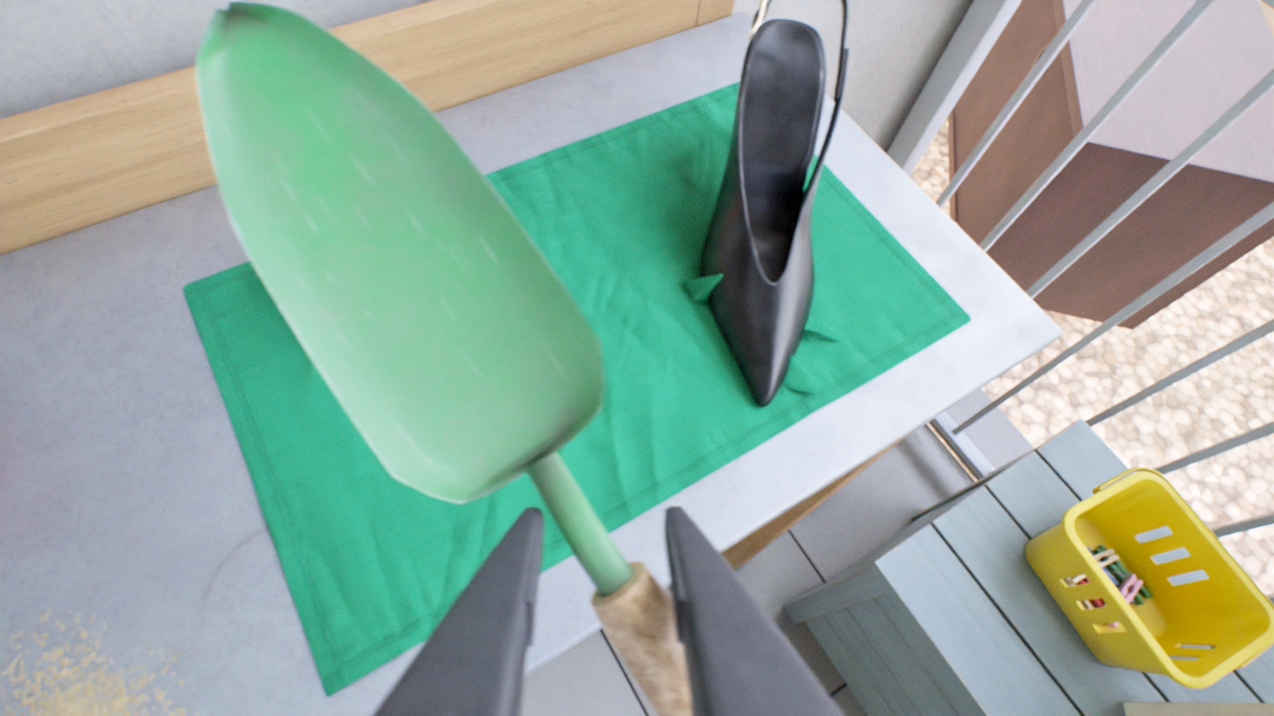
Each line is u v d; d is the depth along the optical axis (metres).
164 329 0.379
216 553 0.324
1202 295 1.577
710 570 0.167
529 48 0.479
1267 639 0.633
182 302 0.388
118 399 0.357
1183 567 0.707
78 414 0.352
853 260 0.442
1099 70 1.115
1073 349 0.922
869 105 0.913
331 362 0.177
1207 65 1.146
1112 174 1.069
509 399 0.193
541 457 0.191
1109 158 1.045
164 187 0.416
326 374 0.175
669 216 0.448
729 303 0.392
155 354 0.371
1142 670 0.661
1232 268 1.625
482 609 0.152
